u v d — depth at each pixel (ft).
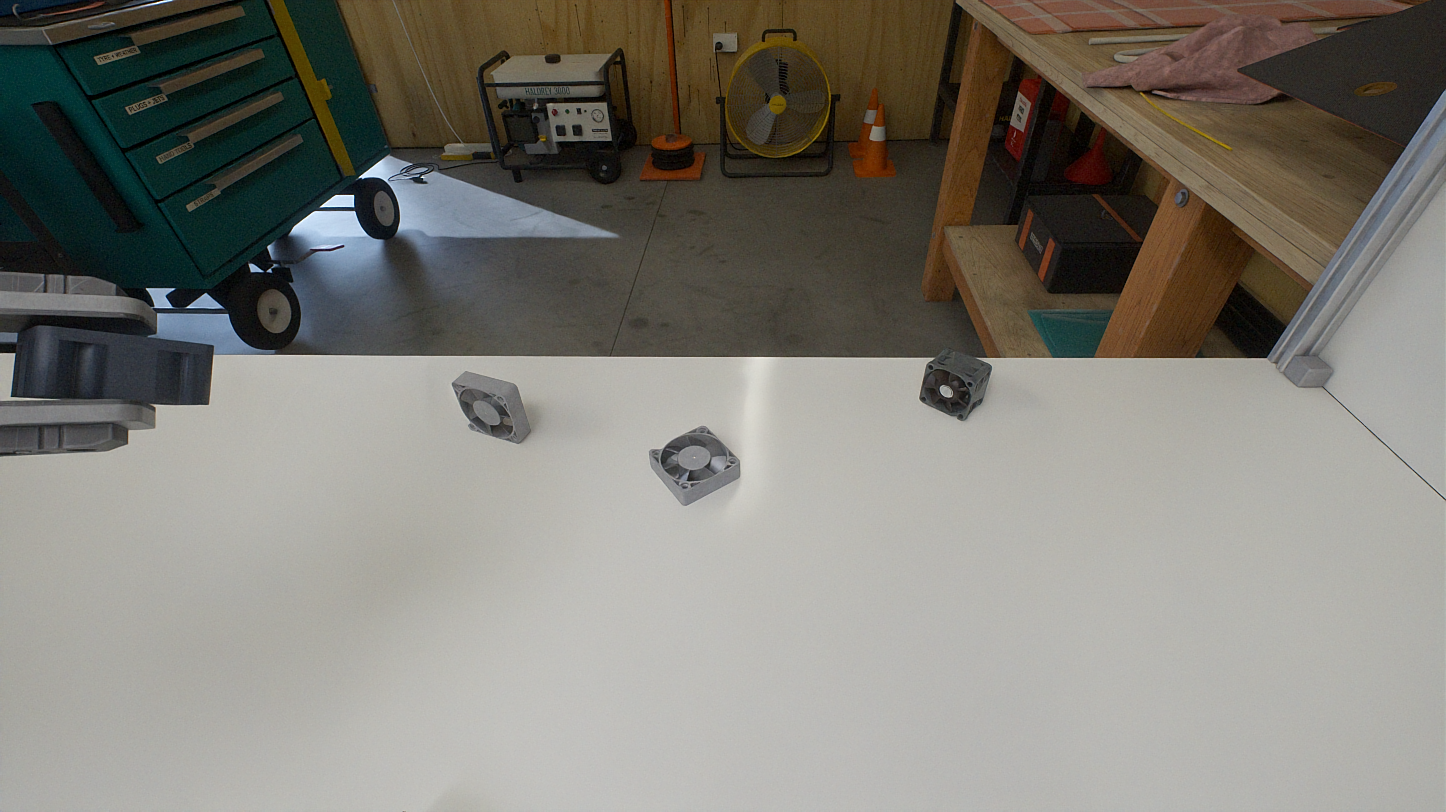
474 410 1.618
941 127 11.063
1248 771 1.004
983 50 5.582
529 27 10.513
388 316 7.432
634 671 1.160
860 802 0.987
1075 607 1.224
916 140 11.261
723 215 9.210
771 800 0.994
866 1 9.957
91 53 5.004
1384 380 1.518
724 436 1.625
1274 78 2.270
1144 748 1.032
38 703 1.168
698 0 10.100
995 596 1.248
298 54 6.995
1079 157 7.521
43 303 0.618
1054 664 1.141
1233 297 5.181
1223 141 2.532
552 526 1.424
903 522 1.393
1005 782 1.001
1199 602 1.224
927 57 10.393
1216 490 1.430
